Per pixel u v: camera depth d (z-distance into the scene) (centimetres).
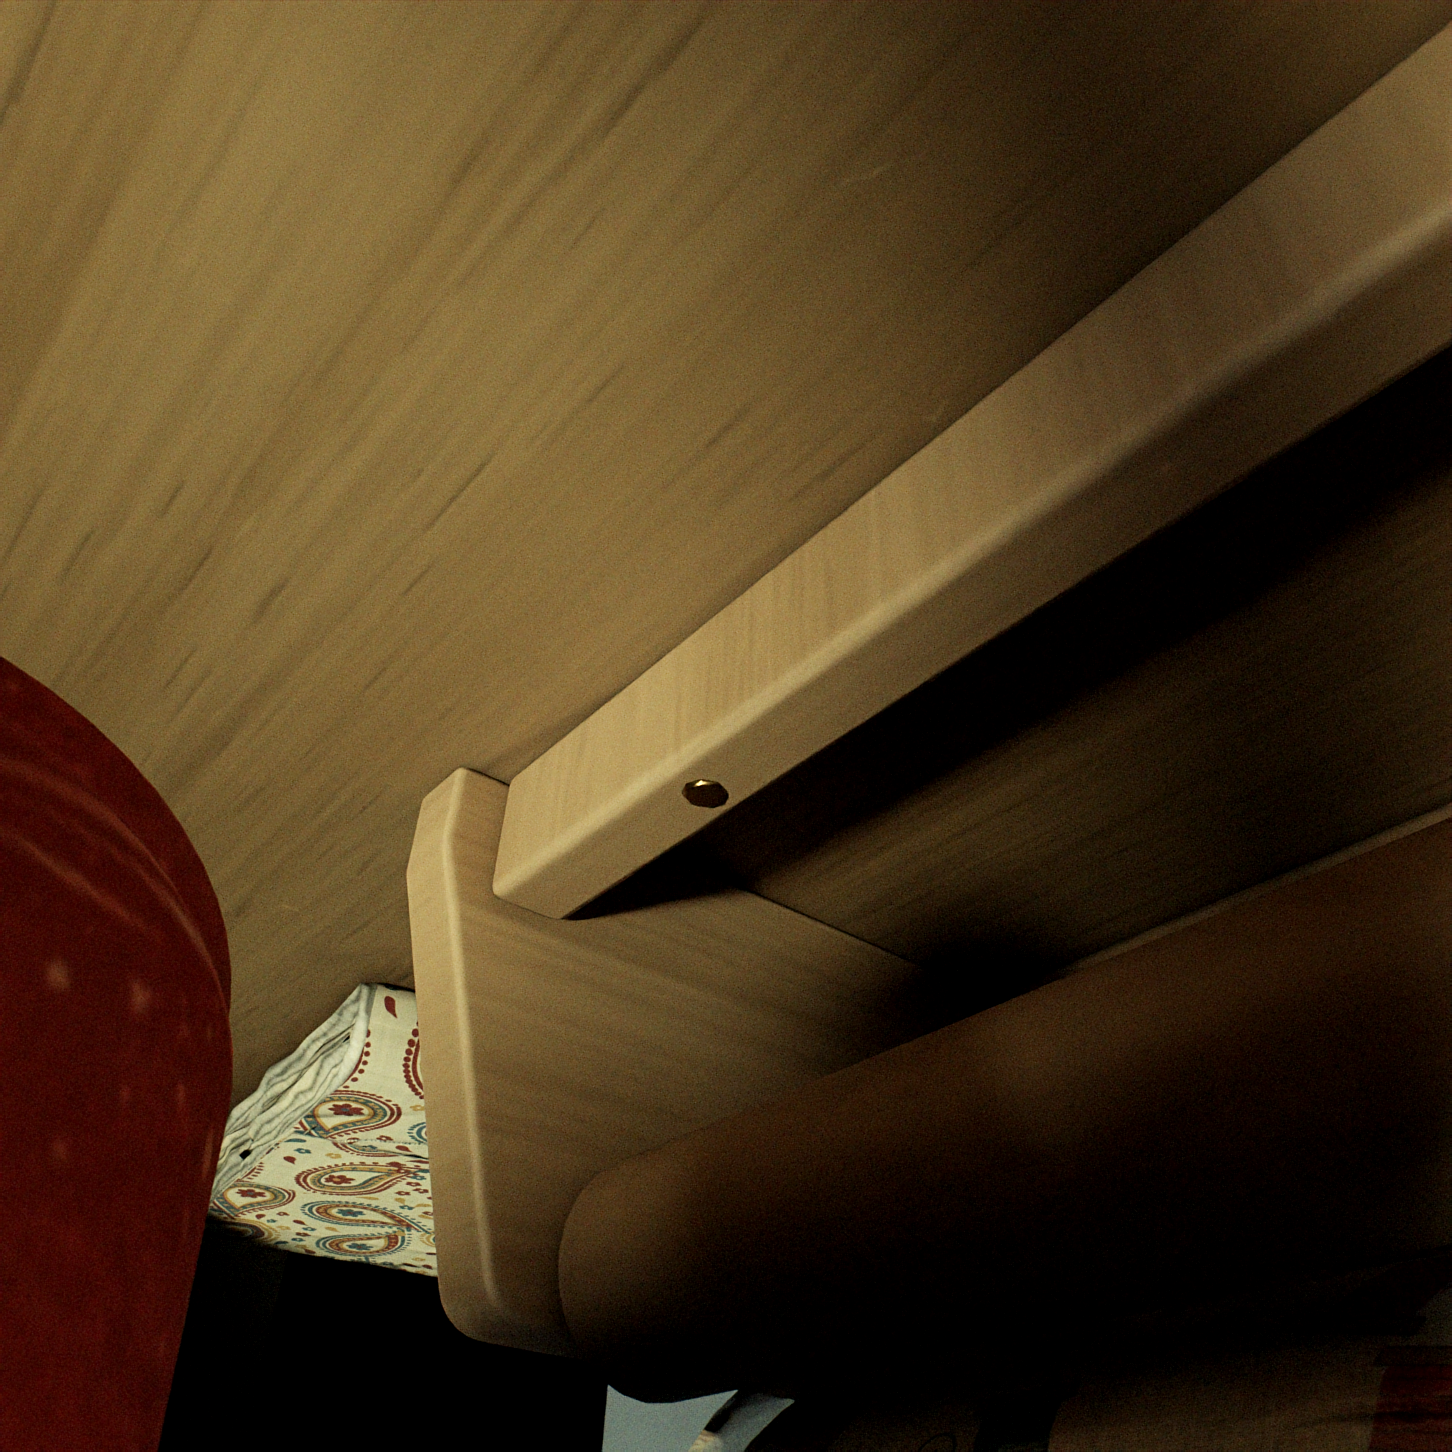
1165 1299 15.9
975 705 24.8
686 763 21.4
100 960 5.5
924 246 17.0
